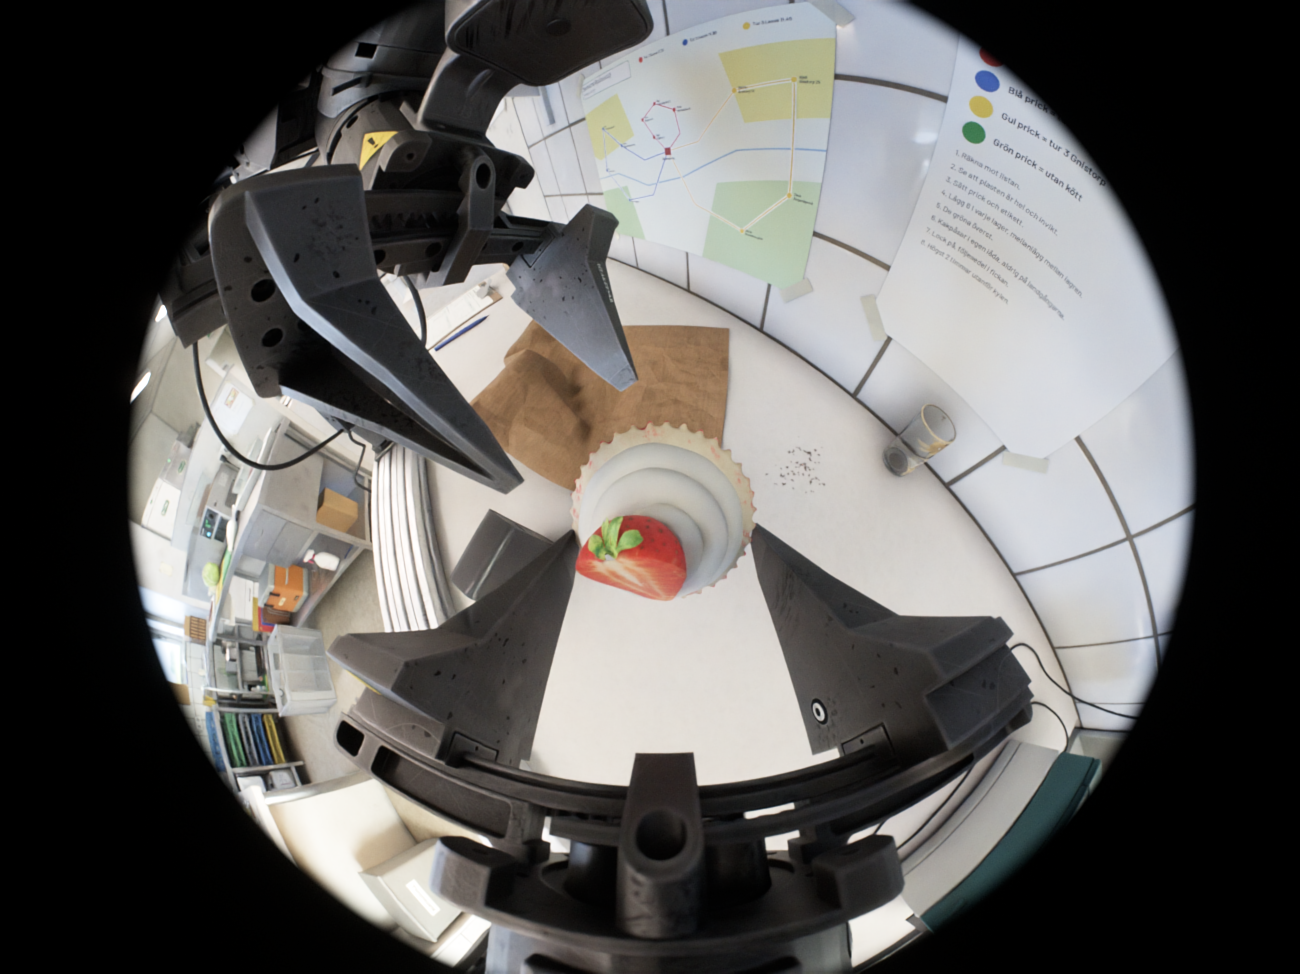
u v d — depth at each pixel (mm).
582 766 147
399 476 258
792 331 289
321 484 1031
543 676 70
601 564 60
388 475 263
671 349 322
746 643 185
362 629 1001
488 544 151
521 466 276
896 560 192
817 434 256
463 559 148
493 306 474
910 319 161
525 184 62
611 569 62
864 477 230
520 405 224
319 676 808
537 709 63
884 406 241
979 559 171
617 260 486
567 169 350
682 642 191
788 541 215
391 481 264
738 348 320
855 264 171
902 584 182
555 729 163
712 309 363
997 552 169
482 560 147
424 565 207
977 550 176
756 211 205
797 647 67
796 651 67
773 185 168
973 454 167
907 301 153
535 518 248
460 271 66
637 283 423
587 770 145
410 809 481
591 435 279
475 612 57
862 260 163
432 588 200
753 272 271
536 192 506
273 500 514
